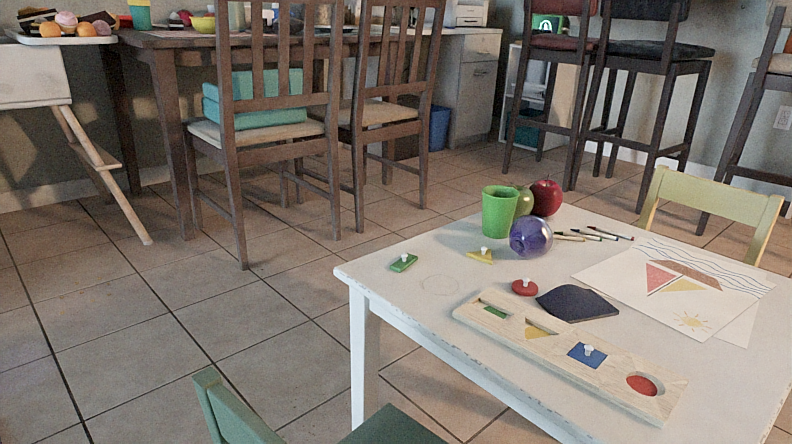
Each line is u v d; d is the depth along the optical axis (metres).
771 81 1.877
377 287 0.786
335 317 1.519
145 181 2.461
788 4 1.741
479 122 3.356
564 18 3.285
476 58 3.124
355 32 2.269
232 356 1.338
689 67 2.217
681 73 2.187
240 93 1.647
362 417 0.944
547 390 0.591
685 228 2.250
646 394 0.585
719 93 2.746
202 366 1.297
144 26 1.901
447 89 3.189
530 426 1.157
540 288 0.803
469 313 0.711
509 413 1.191
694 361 0.651
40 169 2.156
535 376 0.612
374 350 0.897
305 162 2.915
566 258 0.902
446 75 3.166
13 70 1.543
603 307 0.747
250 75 1.649
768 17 1.798
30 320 1.445
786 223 2.353
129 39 1.635
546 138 3.317
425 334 0.697
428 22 3.171
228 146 1.579
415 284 0.799
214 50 1.782
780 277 0.869
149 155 2.445
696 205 1.198
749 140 2.698
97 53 2.161
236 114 1.663
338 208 1.941
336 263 1.827
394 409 0.818
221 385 0.501
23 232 1.954
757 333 0.713
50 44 1.538
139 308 1.521
